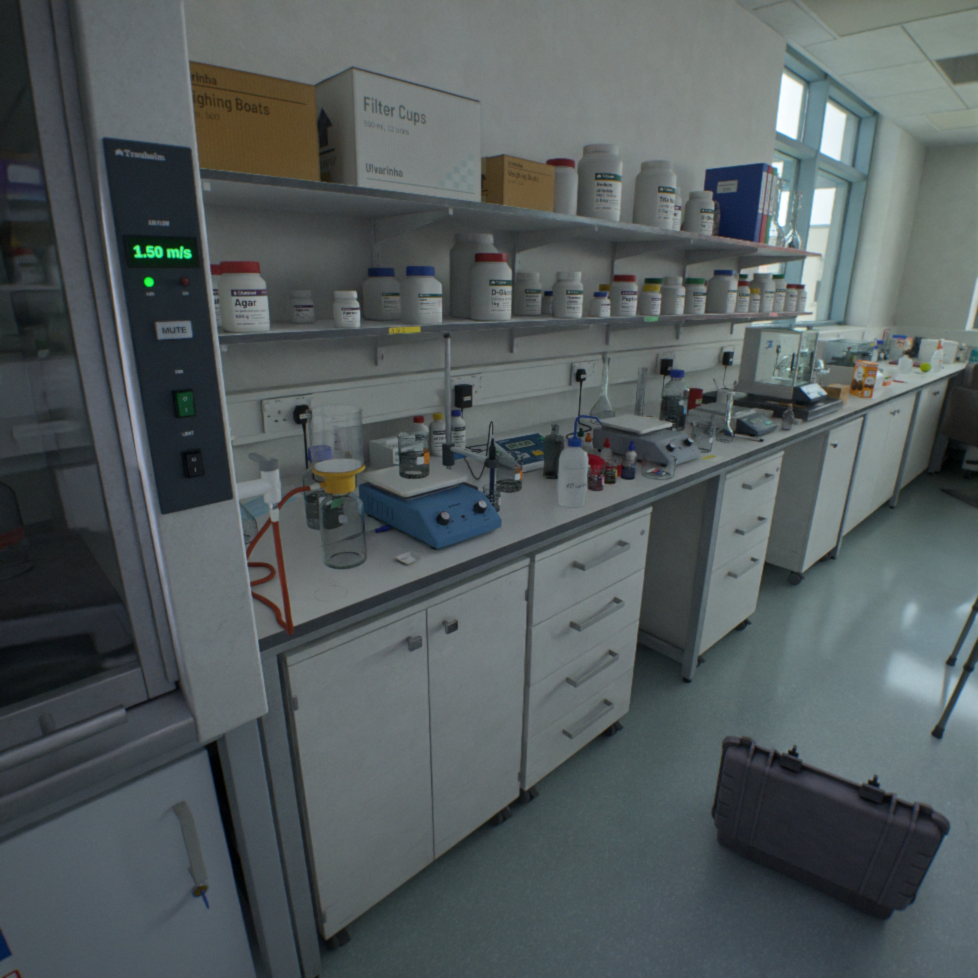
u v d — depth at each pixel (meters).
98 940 0.805
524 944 1.330
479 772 1.475
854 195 4.770
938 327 5.252
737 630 2.602
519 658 1.470
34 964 0.749
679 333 2.899
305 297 1.444
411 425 1.947
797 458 2.841
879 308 5.094
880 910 1.354
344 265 1.650
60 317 0.882
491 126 1.867
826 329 4.419
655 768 1.846
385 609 1.118
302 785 1.106
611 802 1.720
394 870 1.344
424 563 1.177
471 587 1.282
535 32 1.890
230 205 1.379
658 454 1.807
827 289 4.944
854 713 2.085
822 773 1.266
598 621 1.686
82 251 0.595
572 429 2.294
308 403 1.606
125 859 0.807
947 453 5.135
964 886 1.444
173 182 0.598
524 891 1.455
